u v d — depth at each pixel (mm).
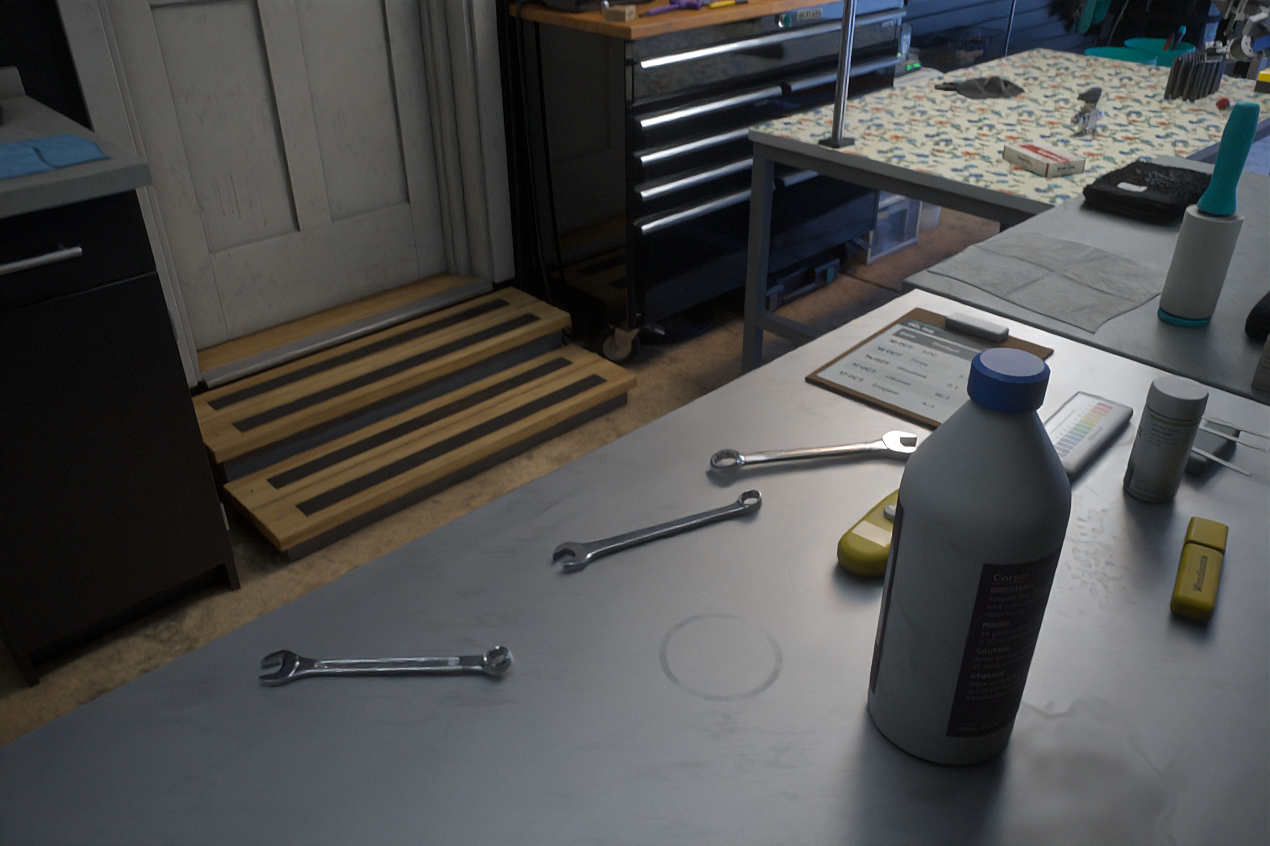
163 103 2264
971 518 468
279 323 2668
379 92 2636
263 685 604
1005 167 2159
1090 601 665
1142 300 1128
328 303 2748
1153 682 602
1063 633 639
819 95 2921
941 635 505
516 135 2736
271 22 2364
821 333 2559
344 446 2348
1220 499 765
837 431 852
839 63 2225
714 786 539
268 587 2051
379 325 2682
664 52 2447
